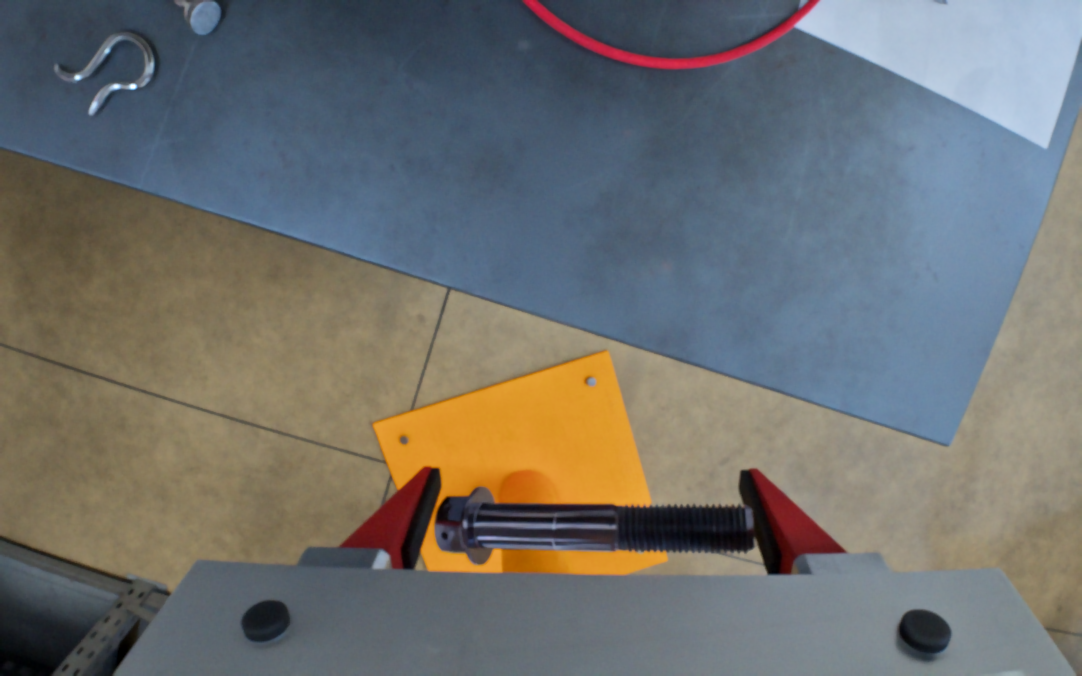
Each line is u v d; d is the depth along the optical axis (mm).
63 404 1224
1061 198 1305
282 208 329
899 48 337
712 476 1365
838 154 347
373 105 323
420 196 334
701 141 339
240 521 1302
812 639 76
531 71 326
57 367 1208
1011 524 1460
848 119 343
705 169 343
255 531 1309
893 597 81
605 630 79
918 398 380
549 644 77
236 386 1246
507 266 345
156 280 1193
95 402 1229
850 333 368
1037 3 337
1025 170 357
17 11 297
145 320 1206
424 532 131
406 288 1234
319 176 328
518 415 1291
